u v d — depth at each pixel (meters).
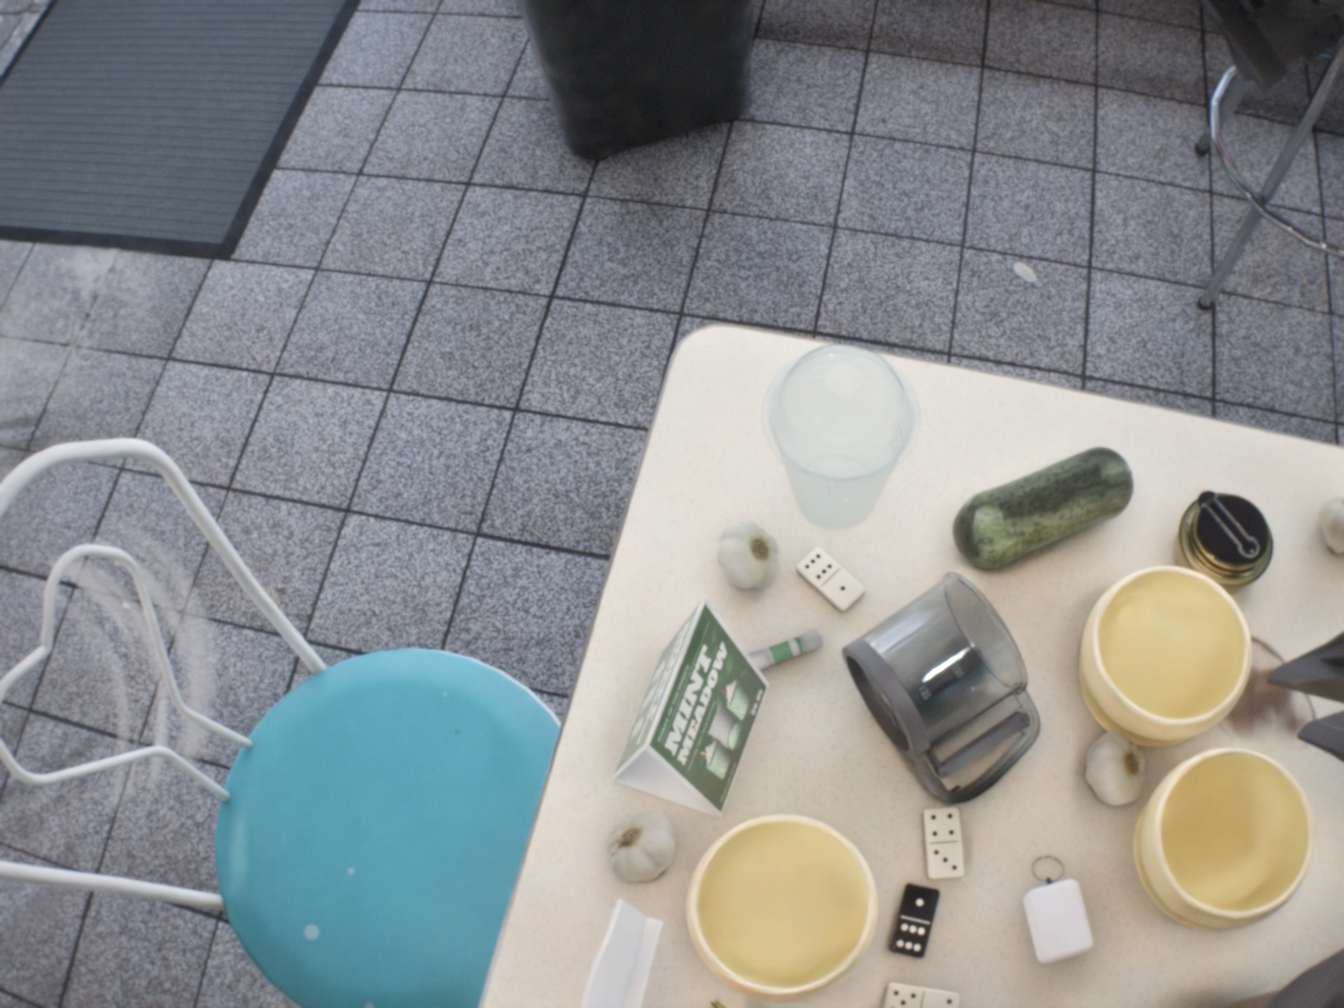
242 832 1.154
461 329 1.941
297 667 1.719
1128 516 0.913
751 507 0.940
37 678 1.737
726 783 0.841
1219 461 0.926
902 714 0.781
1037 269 1.911
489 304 1.957
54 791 1.658
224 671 1.722
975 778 0.839
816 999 0.783
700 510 0.942
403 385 1.905
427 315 1.958
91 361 1.982
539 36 1.799
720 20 1.849
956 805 0.832
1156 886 0.755
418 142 2.123
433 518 1.802
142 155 2.176
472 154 2.099
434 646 1.717
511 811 1.147
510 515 1.794
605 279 1.960
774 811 0.841
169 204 2.112
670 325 1.913
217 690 1.710
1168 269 1.896
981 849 0.817
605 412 1.855
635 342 1.904
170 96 2.238
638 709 0.880
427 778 1.165
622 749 0.868
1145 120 2.033
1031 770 0.838
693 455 0.963
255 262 2.041
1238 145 1.999
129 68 2.291
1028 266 1.915
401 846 1.138
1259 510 0.856
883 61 2.126
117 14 2.377
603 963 0.624
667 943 0.807
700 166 2.046
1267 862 0.783
